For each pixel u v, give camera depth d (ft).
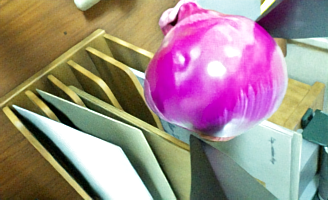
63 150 1.091
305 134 2.298
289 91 2.616
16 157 1.132
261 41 0.378
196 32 0.385
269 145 0.806
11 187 1.162
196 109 0.367
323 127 2.292
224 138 0.433
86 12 1.122
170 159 0.903
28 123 1.074
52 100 1.024
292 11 0.380
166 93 0.383
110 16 1.202
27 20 0.985
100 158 0.908
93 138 0.802
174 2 1.421
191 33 0.388
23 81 1.048
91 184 1.276
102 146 0.811
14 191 1.178
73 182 1.099
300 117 2.367
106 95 0.968
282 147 0.772
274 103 0.383
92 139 0.813
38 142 0.962
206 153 0.332
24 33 0.993
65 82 1.119
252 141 0.850
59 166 1.029
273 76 0.368
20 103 1.027
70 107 0.965
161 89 0.388
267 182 0.958
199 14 0.420
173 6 1.425
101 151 0.849
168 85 0.378
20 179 1.177
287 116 2.451
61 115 1.096
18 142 1.116
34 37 1.021
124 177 0.920
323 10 0.352
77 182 1.230
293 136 0.740
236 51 0.359
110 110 0.973
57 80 1.021
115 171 0.925
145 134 0.894
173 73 0.374
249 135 0.838
